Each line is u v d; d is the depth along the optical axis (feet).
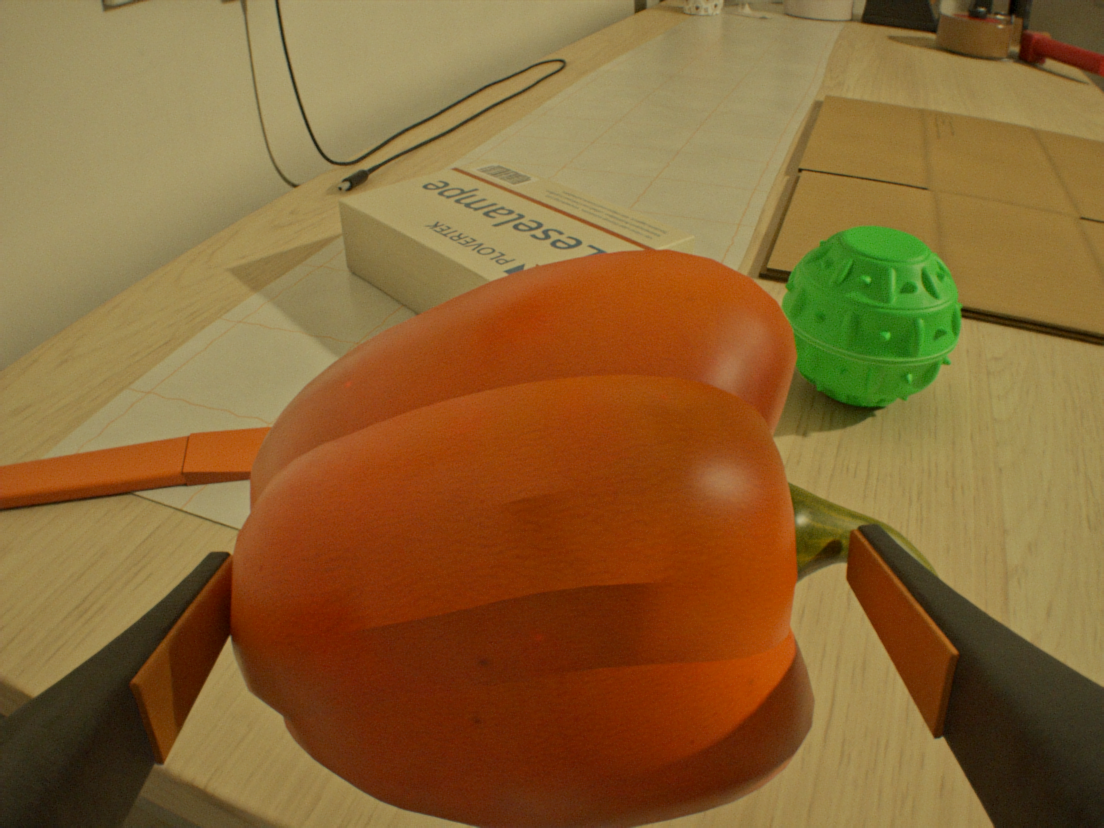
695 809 0.345
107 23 1.397
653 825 0.659
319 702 0.323
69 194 1.424
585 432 0.300
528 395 0.326
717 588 0.294
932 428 1.114
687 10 4.244
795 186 1.890
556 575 0.283
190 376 1.249
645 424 0.302
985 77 3.170
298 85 1.988
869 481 1.023
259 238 1.707
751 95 2.674
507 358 0.346
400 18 2.341
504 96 2.671
